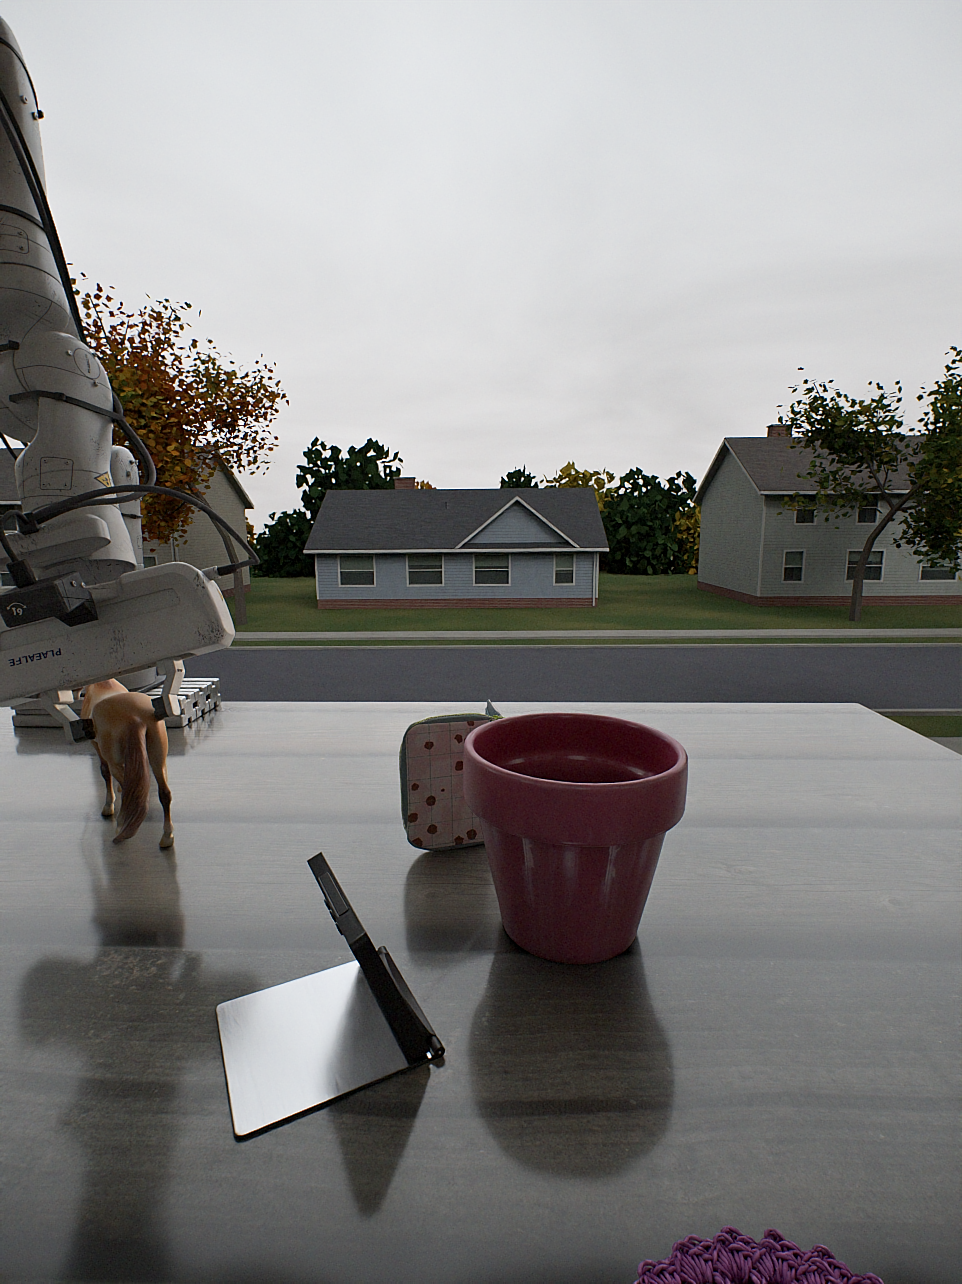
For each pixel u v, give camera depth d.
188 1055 0.327
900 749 0.759
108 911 0.451
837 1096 0.300
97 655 0.516
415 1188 0.260
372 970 0.298
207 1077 0.313
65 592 0.449
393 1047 0.328
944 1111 0.292
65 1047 0.332
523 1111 0.294
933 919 0.433
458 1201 0.255
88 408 0.537
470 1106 0.296
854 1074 0.312
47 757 0.758
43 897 0.469
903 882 0.478
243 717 0.911
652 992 0.368
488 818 0.375
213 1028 0.344
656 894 0.465
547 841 0.354
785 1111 0.292
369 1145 0.278
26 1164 0.271
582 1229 0.244
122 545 0.536
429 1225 0.246
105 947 0.412
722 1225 0.245
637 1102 0.298
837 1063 0.318
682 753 0.394
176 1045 0.333
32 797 0.644
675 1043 0.331
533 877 0.375
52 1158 0.274
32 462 0.514
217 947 0.411
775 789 0.647
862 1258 0.234
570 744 0.480
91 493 0.463
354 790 0.654
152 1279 0.229
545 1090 0.305
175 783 0.677
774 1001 0.360
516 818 0.360
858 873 0.491
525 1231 0.244
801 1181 0.261
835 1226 0.244
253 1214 0.251
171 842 0.539
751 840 0.543
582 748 0.479
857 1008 0.354
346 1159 0.272
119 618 0.524
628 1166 0.268
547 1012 0.353
